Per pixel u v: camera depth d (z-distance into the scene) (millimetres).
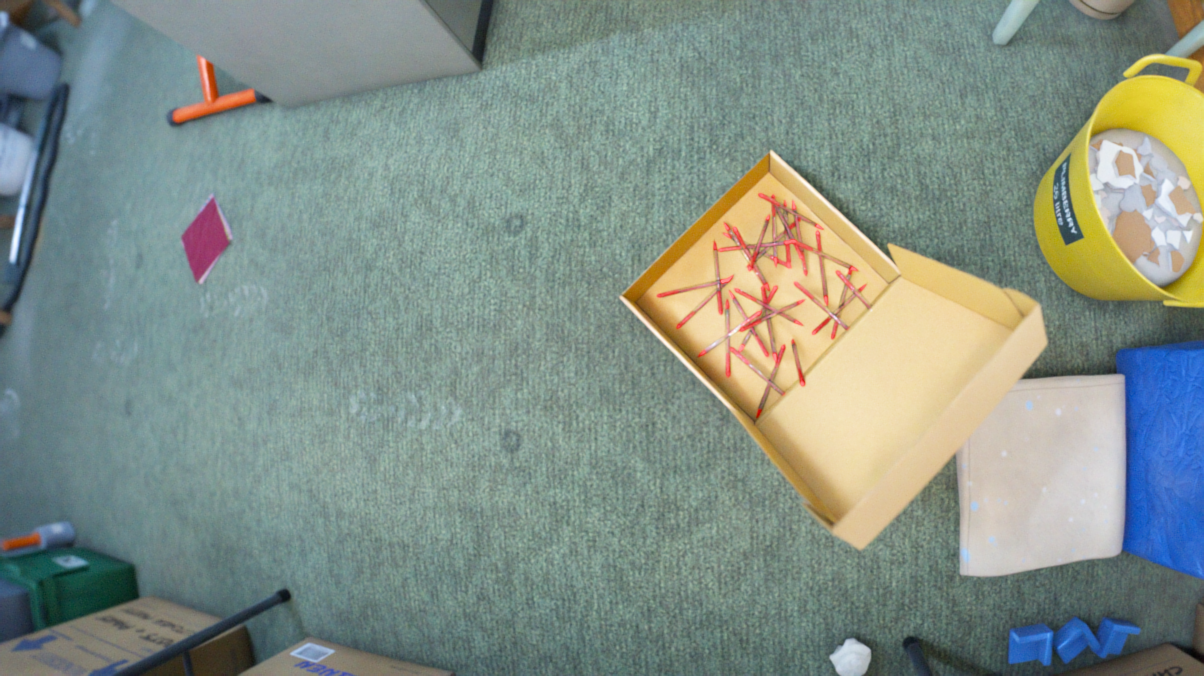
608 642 931
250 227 1046
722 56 1077
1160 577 931
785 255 1022
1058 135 1053
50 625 645
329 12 785
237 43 791
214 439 979
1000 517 885
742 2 1095
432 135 1064
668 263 994
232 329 1014
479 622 934
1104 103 793
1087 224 798
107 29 1165
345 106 1080
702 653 928
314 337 1010
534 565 951
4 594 579
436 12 878
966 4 1094
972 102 1062
